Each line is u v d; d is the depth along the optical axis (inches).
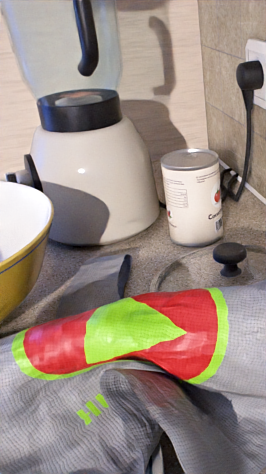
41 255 18.61
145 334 13.63
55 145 24.00
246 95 26.48
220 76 33.02
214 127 36.57
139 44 34.76
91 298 20.85
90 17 19.91
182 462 11.59
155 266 24.24
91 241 25.57
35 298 22.29
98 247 26.22
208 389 14.75
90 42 20.26
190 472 11.49
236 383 14.25
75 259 25.22
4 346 13.74
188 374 14.16
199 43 36.16
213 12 31.68
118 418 13.93
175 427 12.27
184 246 25.87
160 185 33.49
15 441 13.89
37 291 22.79
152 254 25.29
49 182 24.45
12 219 22.34
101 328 13.61
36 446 13.93
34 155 24.84
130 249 25.86
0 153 34.71
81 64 21.29
